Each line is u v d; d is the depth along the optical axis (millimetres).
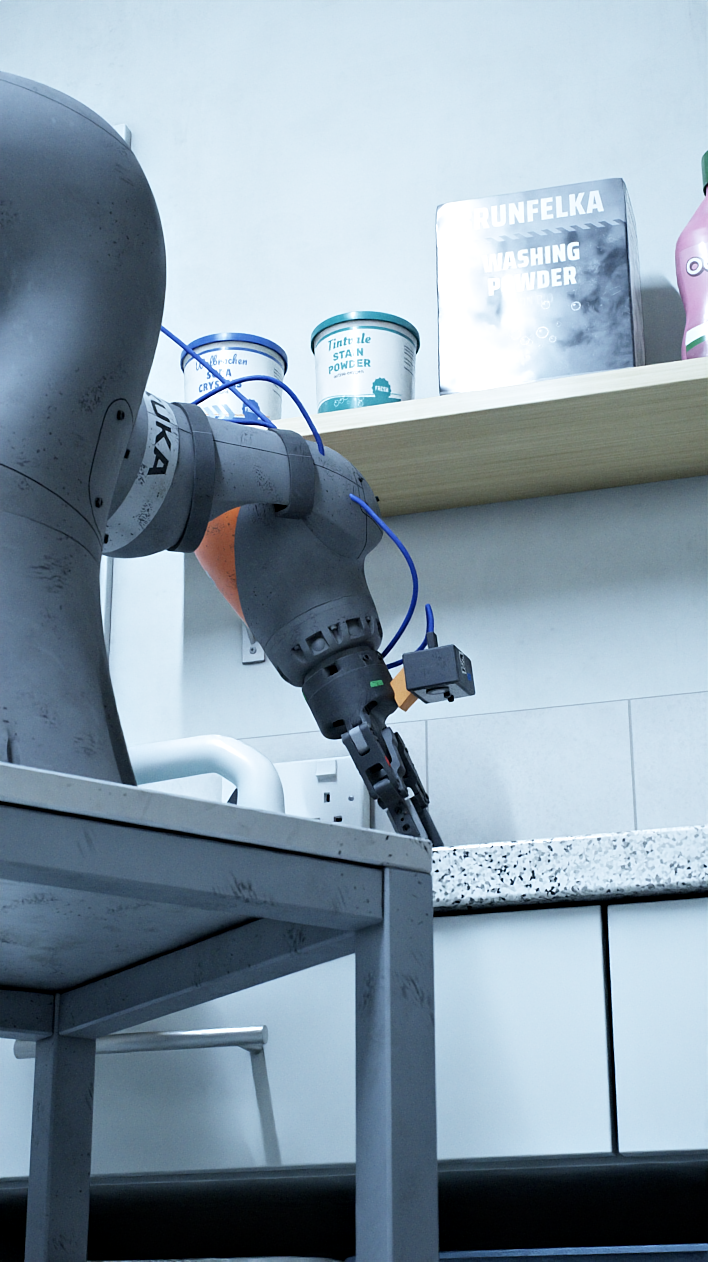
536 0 2267
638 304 1994
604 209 1981
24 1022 1190
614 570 2006
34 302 1064
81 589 1028
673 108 2167
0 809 844
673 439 1938
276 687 2072
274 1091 1290
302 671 1746
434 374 2142
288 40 2351
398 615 2059
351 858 934
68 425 1044
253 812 911
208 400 2037
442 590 2054
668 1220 1577
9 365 1045
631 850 1262
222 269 2268
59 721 963
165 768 1568
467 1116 1248
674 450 1959
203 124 2346
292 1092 1286
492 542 2056
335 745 2030
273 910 913
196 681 2101
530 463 1985
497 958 1277
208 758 1558
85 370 1060
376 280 2203
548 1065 1244
